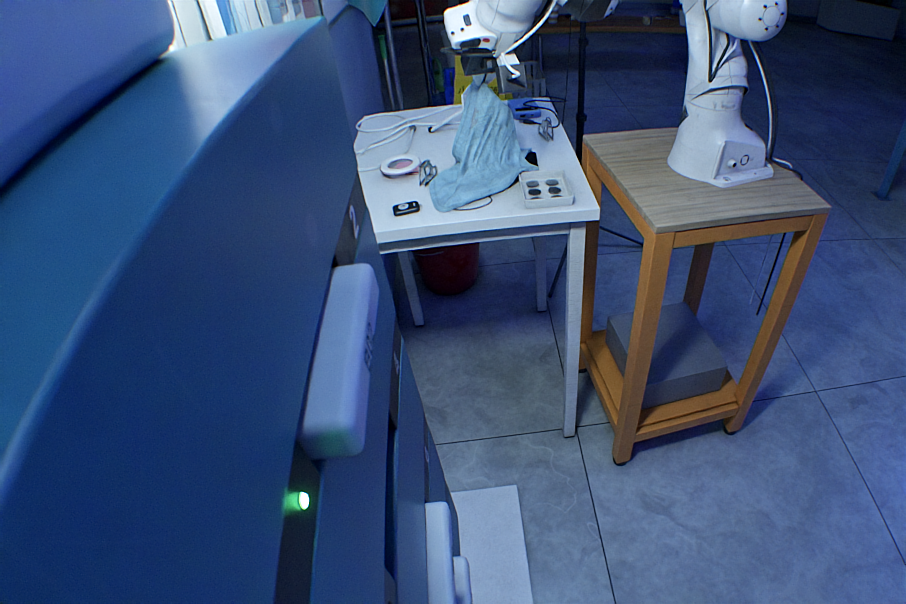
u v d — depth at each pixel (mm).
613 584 1196
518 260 2033
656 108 3147
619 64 3816
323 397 139
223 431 89
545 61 3861
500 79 736
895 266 2045
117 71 124
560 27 3043
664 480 1384
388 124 1214
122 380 61
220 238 94
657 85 3471
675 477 1389
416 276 1977
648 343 1064
